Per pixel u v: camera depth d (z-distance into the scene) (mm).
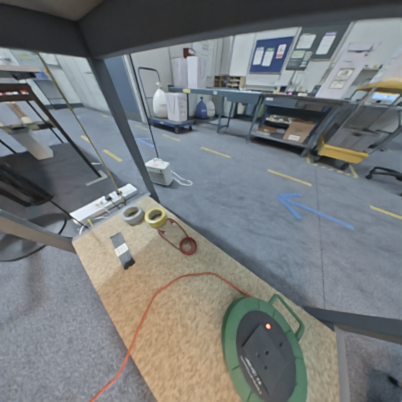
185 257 457
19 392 307
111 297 357
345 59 1067
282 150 1894
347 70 1098
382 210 964
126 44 209
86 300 470
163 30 161
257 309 313
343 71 1114
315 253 667
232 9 113
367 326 274
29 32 214
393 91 1089
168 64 2304
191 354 286
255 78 3140
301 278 571
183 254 465
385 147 2467
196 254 468
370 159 1851
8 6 186
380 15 80
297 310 357
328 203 994
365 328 276
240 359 248
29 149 1199
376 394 335
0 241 596
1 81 2761
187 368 270
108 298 355
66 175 1097
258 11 105
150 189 702
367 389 342
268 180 1209
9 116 1792
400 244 732
